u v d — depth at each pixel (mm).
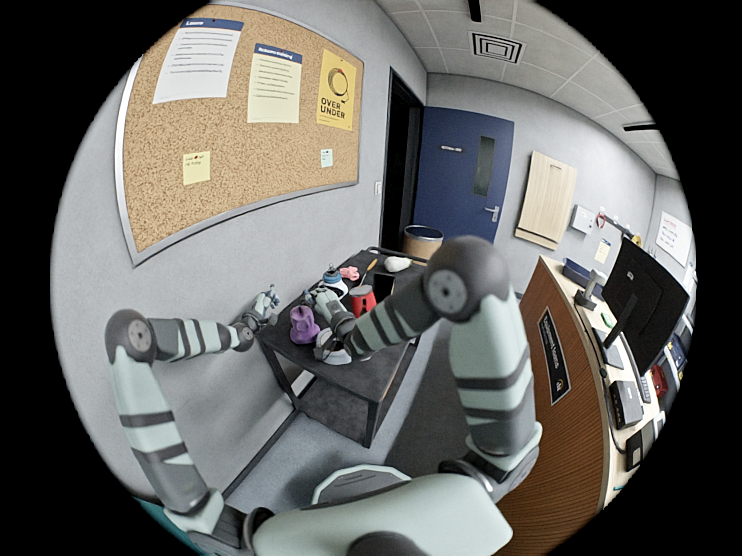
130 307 226
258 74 297
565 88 586
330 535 80
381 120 1022
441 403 1192
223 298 516
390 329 270
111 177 103
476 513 91
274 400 847
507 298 174
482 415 166
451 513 98
